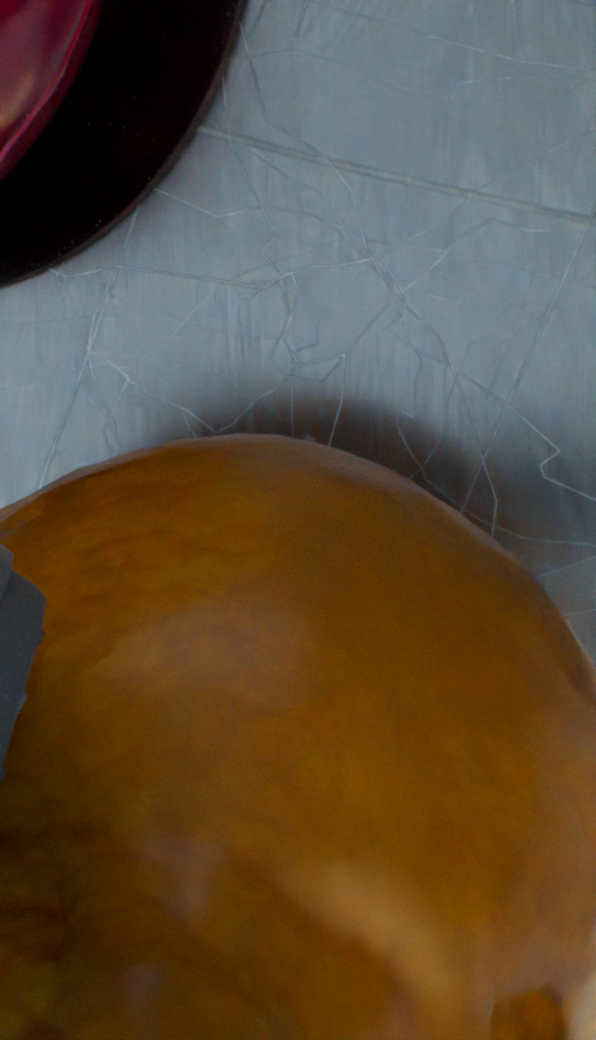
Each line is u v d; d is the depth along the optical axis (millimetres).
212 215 166
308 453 135
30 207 165
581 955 118
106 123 162
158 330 169
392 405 166
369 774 110
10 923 106
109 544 123
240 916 104
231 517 123
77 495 132
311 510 124
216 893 104
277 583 117
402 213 163
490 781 114
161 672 112
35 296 170
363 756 110
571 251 161
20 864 109
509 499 166
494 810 113
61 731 112
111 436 172
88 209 164
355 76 162
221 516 123
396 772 110
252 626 114
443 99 161
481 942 110
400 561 123
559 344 163
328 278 165
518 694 120
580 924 117
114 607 117
